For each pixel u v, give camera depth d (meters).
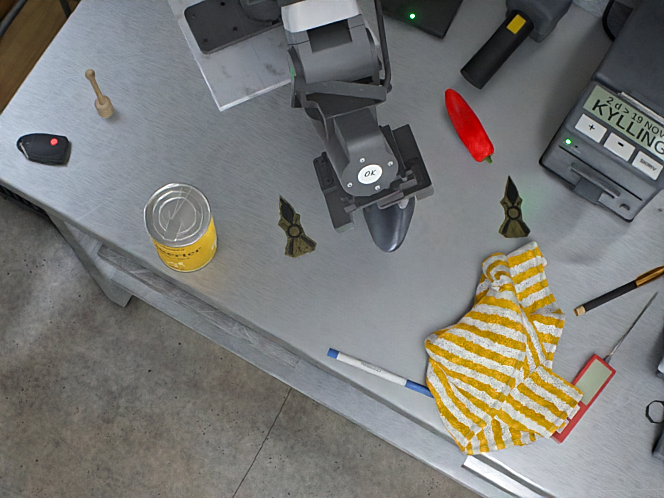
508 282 1.155
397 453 2.098
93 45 1.280
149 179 1.250
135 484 2.083
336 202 1.111
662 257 1.240
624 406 1.208
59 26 2.187
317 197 1.247
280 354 1.326
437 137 1.262
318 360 1.215
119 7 1.289
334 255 1.236
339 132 0.956
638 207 1.186
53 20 2.190
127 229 1.239
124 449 2.094
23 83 1.271
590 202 1.251
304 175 1.252
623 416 1.206
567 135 1.138
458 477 1.862
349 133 0.948
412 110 1.268
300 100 0.978
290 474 2.089
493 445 1.195
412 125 1.265
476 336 1.159
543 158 1.233
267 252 1.235
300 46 0.928
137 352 2.128
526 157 1.259
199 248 1.157
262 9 1.230
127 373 2.120
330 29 0.940
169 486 2.083
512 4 1.230
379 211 1.164
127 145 1.257
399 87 1.273
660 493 1.191
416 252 1.237
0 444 2.093
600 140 1.122
